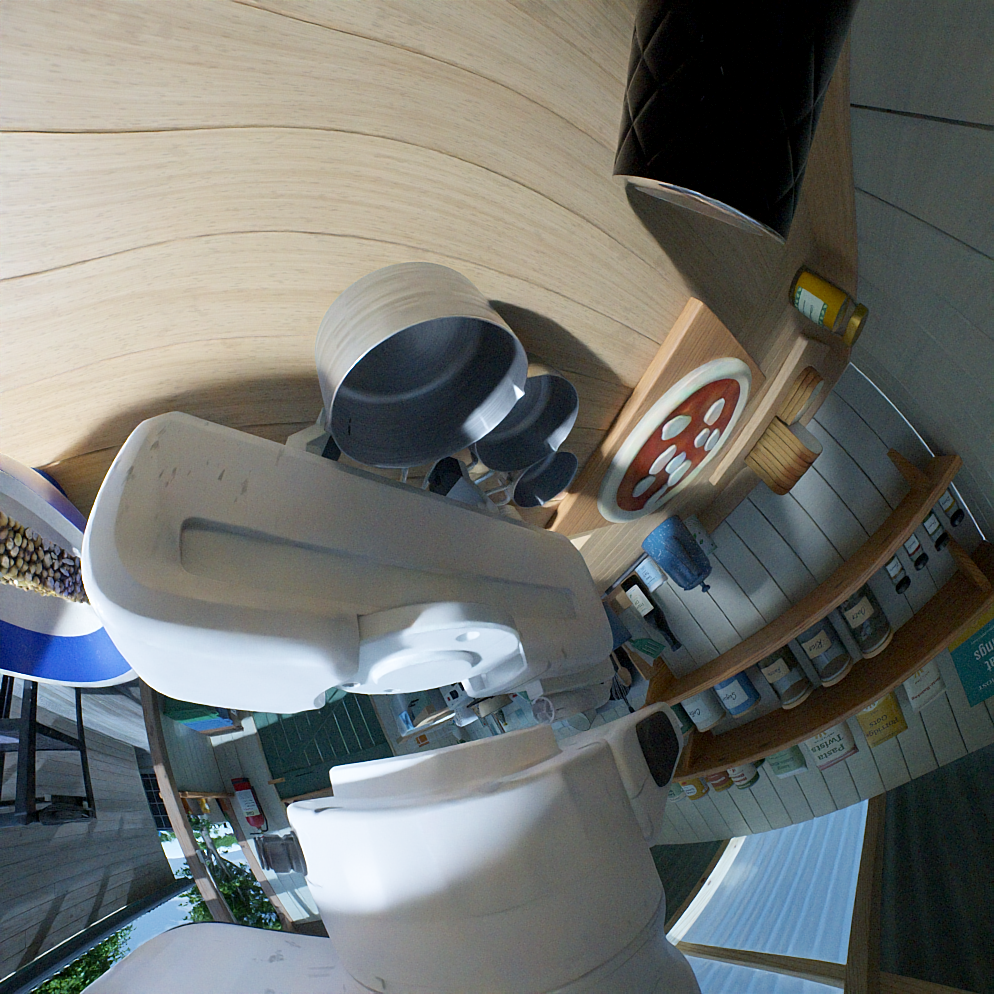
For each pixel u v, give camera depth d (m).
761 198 0.058
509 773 0.055
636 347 0.222
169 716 1.080
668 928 0.426
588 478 0.317
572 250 0.140
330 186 0.071
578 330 0.187
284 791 1.622
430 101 0.054
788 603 0.676
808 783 0.529
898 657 0.324
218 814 1.020
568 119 0.074
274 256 0.083
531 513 0.340
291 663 0.050
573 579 0.154
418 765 0.052
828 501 0.570
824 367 0.504
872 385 0.411
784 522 0.677
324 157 0.060
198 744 1.335
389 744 2.229
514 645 0.100
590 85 0.056
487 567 0.119
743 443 0.517
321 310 0.111
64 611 0.071
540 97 0.061
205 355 0.094
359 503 0.097
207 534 0.060
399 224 0.098
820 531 0.596
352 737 2.159
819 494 0.589
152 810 1.664
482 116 0.066
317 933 0.789
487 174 0.092
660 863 0.971
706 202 0.071
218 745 1.580
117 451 0.087
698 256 0.169
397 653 0.079
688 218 0.140
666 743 0.089
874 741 0.327
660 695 0.916
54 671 0.054
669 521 0.664
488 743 0.058
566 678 0.125
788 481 0.507
